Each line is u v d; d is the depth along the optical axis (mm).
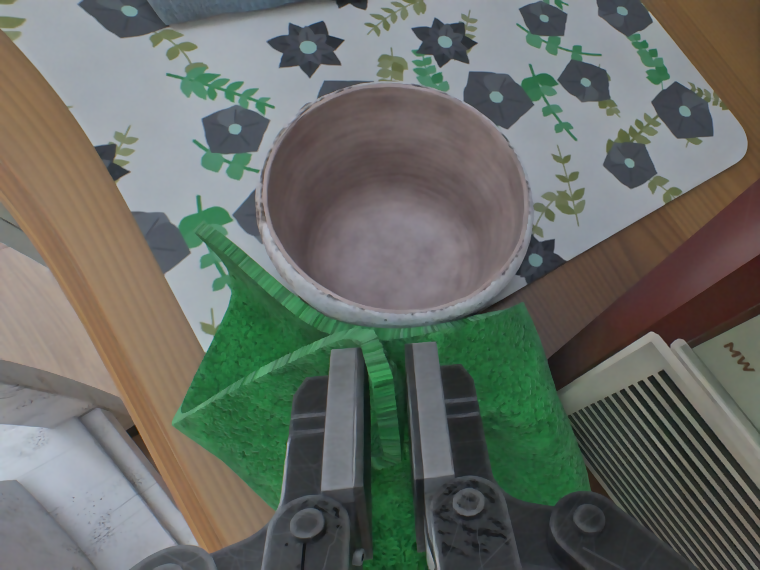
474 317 154
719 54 309
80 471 642
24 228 197
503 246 179
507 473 181
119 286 190
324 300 143
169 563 79
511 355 160
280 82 232
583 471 181
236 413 148
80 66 212
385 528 142
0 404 557
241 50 232
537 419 165
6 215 527
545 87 267
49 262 194
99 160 203
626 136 269
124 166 203
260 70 231
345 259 203
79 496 634
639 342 127
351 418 105
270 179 151
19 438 642
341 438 101
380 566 139
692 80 294
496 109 255
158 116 213
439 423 107
